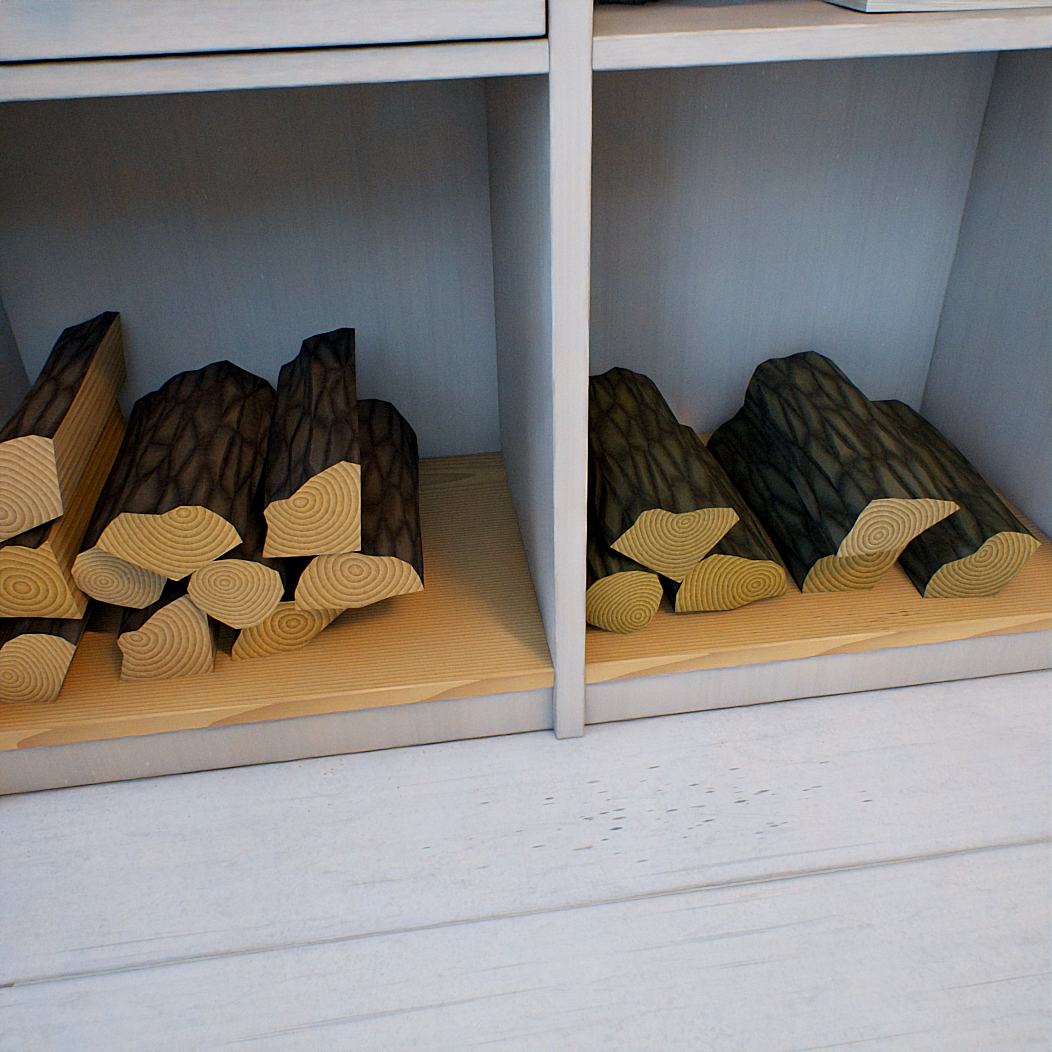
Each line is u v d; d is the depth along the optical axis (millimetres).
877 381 994
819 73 822
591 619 732
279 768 728
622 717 757
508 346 806
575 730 741
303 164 805
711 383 969
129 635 691
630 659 717
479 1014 567
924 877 636
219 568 655
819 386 840
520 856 658
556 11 472
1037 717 751
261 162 799
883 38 502
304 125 789
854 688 776
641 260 890
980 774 706
